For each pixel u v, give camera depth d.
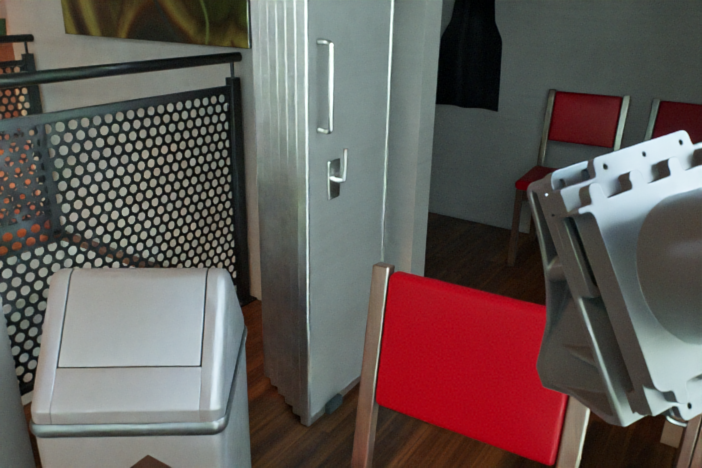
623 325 0.219
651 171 0.236
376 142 2.031
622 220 0.221
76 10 2.964
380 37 1.914
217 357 1.155
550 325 0.286
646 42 3.143
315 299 1.922
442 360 1.109
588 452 1.979
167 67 2.241
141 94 2.961
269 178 1.977
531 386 1.036
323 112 1.747
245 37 2.436
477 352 1.074
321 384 2.067
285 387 2.146
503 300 1.046
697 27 3.004
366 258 2.143
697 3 2.976
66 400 1.114
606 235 0.217
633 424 2.113
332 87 1.669
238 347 1.349
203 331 1.184
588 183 0.225
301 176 1.754
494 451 1.976
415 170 2.246
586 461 1.941
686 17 3.017
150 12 2.690
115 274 1.201
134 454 1.148
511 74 3.570
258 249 2.823
